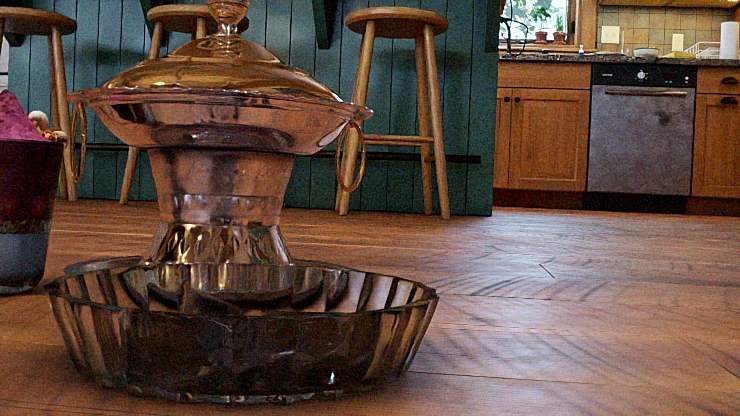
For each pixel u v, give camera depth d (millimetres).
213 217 591
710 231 2142
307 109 560
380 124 2697
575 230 1890
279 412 296
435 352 417
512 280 769
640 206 4379
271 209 619
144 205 2398
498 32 2632
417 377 360
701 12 4800
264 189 606
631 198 4384
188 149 579
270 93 524
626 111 4287
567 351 432
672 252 1251
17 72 2874
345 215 2181
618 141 4299
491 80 2641
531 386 351
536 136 4365
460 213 2670
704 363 411
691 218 3507
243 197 595
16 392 305
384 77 2689
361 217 2154
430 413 303
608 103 4299
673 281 815
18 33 2620
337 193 2486
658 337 485
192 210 592
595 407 320
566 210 4130
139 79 548
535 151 4369
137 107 543
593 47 4887
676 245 1443
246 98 533
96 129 2838
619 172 4303
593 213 3698
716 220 3340
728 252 1303
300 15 2722
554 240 1450
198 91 510
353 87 2438
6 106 547
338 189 2480
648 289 736
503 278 784
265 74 557
